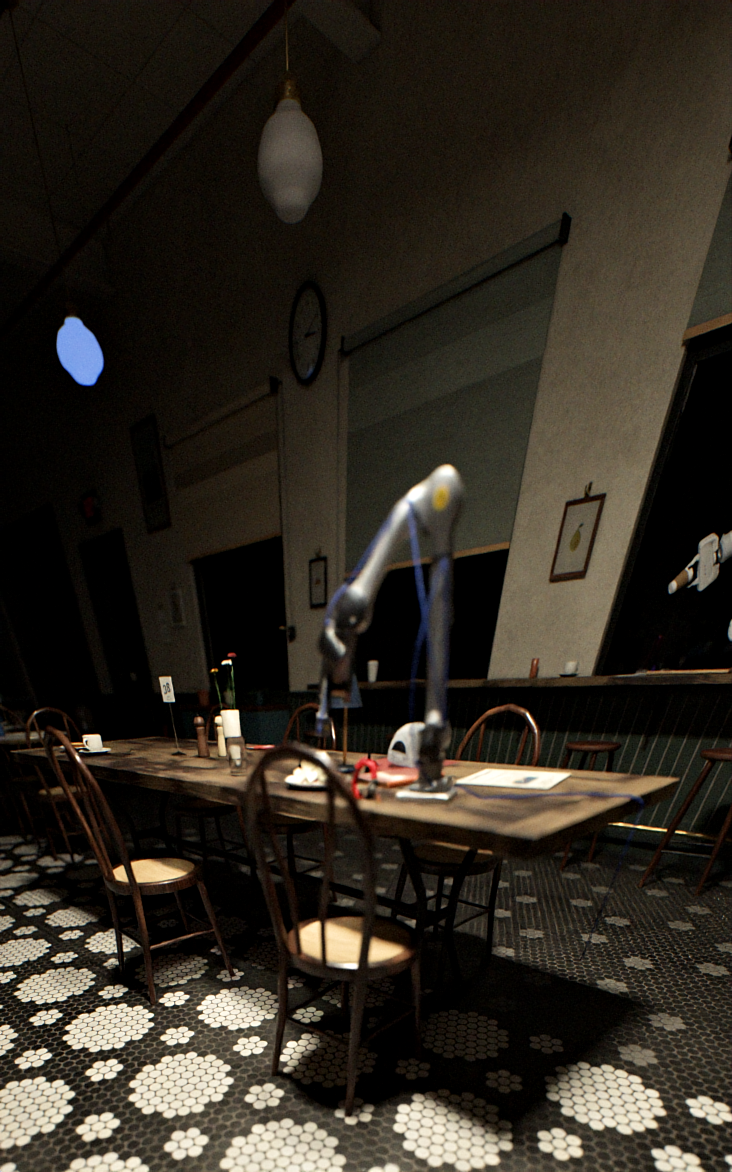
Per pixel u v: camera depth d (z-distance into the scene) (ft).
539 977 6.905
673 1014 6.081
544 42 7.003
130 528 16.544
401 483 10.691
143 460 14.851
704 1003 6.259
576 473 8.883
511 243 8.093
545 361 8.475
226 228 10.620
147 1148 4.567
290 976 7.129
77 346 10.061
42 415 16.714
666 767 10.064
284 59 8.805
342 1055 5.607
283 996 4.693
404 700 13.076
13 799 12.964
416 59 7.829
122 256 12.373
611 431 8.361
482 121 7.694
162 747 7.760
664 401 7.835
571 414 8.573
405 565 11.388
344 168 8.968
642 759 10.265
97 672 21.898
